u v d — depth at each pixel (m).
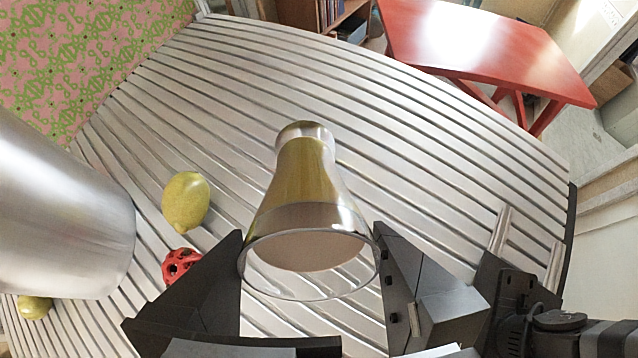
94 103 0.519
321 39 0.521
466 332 0.066
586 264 0.530
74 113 0.474
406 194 0.349
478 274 0.264
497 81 0.676
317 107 0.431
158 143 0.439
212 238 0.349
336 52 0.495
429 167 0.363
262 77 0.494
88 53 0.428
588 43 0.804
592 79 0.820
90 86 0.482
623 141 1.170
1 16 0.204
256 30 0.569
